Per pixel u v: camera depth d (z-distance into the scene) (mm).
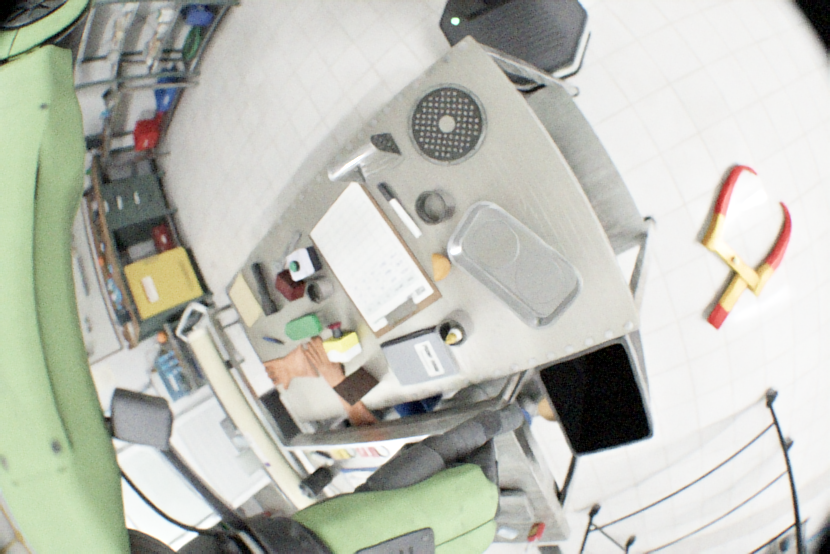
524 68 643
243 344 2975
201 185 2569
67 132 69
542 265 567
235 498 2804
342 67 1488
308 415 1184
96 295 2494
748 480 897
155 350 2873
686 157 865
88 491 51
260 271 1015
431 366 773
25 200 51
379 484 145
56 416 51
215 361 1193
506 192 568
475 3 800
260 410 1225
